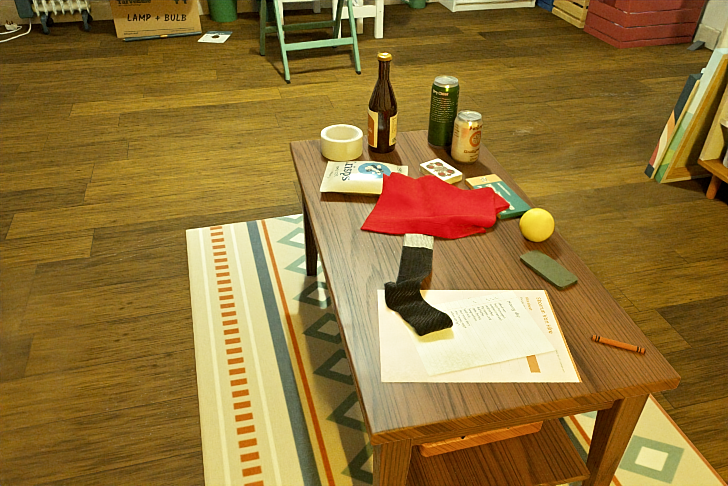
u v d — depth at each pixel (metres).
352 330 0.970
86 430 1.285
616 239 1.894
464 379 0.889
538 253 1.133
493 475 1.053
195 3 3.444
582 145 2.426
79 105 2.666
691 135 2.108
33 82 2.876
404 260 1.114
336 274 1.085
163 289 1.663
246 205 2.020
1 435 1.272
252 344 1.493
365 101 2.754
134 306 1.605
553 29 3.716
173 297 1.637
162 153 2.312
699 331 1.562
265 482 1.189
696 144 2.147
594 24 3.596
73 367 1.428
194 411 1.330
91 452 1.242
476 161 1.444
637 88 2.940
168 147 2.353
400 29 3.664
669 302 1.653
